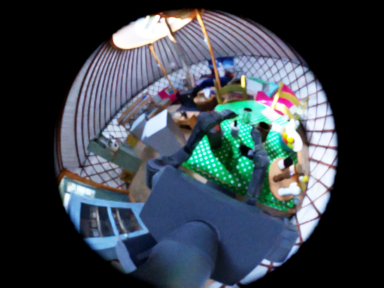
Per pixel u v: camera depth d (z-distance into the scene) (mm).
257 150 311
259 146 301
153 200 126
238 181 431
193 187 118
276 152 398
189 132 1870
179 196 117
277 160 346
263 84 1408
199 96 1768
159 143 1027
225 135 629
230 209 84
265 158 268
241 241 50
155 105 2933
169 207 111
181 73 3153
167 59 1772
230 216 79
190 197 111
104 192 901
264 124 392
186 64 1245
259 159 284
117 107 2015
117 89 1303
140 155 2175
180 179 132
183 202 110
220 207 90
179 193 120
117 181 1513
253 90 1984
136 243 55
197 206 101
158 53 1202
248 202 293
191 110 2362
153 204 122
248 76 2062
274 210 562
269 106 1029
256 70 1492
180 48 825
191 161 618
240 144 498
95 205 237
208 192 108
